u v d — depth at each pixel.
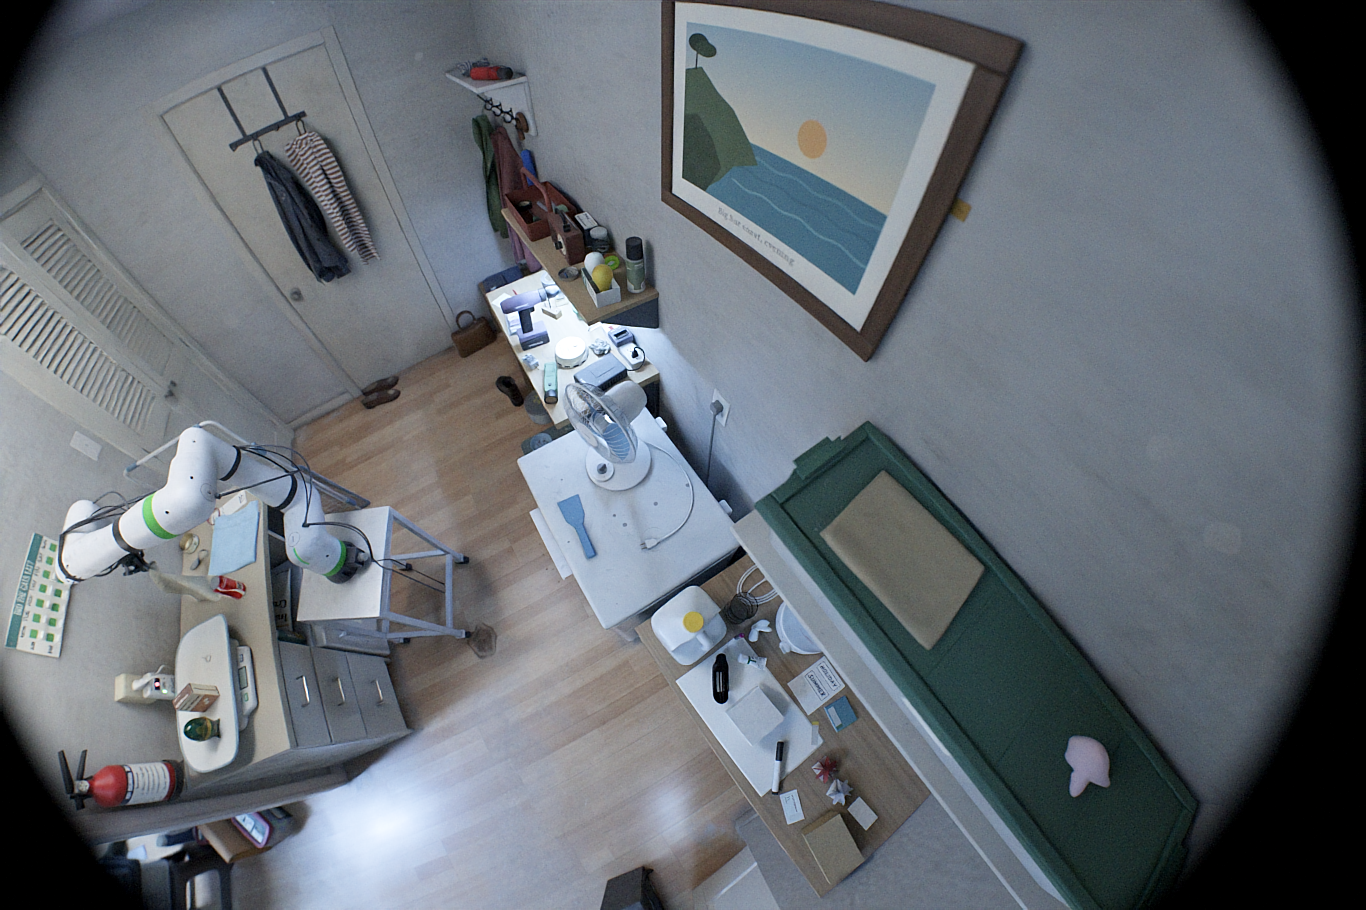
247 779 0.800
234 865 0.876
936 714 0.367
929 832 0.591
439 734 1.400
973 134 0.305
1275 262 0.135
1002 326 0.387
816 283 0.621
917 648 0.423
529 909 0.981
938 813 0.628
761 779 0.784
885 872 0.560
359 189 1.735
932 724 0.367
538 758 1.368
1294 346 0.137
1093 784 0.276
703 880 1.064
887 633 0.440
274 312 1.842
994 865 0.310
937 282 0.442
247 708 0.785
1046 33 0.209
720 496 1.499
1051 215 0.288
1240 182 0.139
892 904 0.465
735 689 0.927
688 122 0.683
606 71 0.828
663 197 0.876
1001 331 0.391
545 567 1.892
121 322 1.110
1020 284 0.348
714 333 1.007
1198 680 0.239
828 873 0.599
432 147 1.804
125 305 1.148
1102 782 0.254
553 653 1.647
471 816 1.199
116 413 0.984
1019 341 0.374
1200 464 0.226
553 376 1.429
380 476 2.187
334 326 2.149
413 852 1.077
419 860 1.060
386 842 1.086
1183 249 0.195
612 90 0.851
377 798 1.196
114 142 0.872
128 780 0.444
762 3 0.411
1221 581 0.216
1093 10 0.169
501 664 1.608
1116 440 0.303
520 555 1.927
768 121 0.532
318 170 1.467
